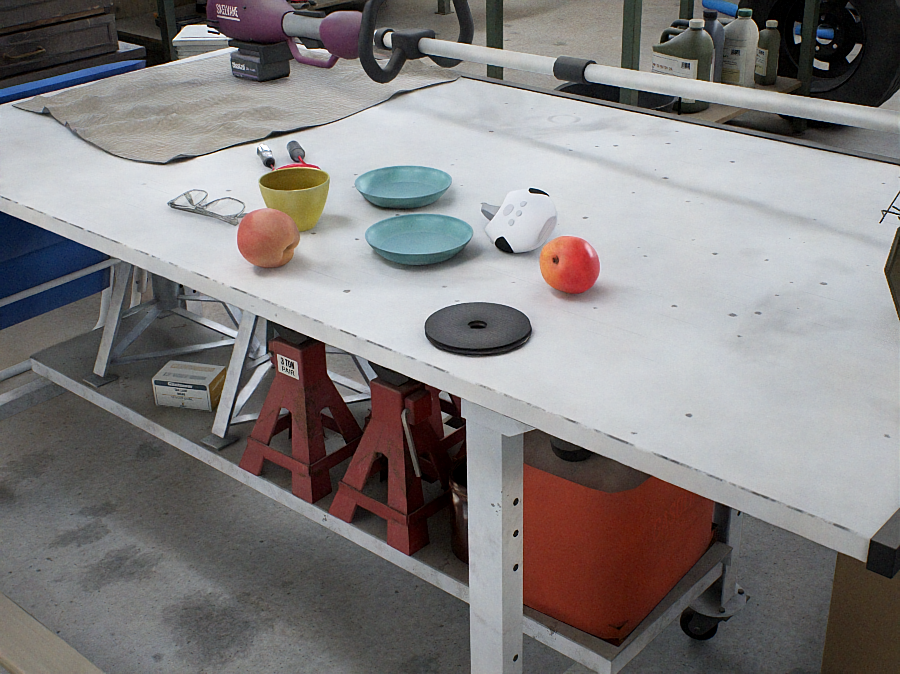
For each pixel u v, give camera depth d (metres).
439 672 2.051
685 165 1.969
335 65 2.543
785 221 1.744
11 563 2.346
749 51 4.314
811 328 1.441
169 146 2.102
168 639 2.141
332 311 1.512
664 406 1.287
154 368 2.549
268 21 2.356
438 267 1.626
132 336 2.611
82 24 3.264
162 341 2.660
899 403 1.282
